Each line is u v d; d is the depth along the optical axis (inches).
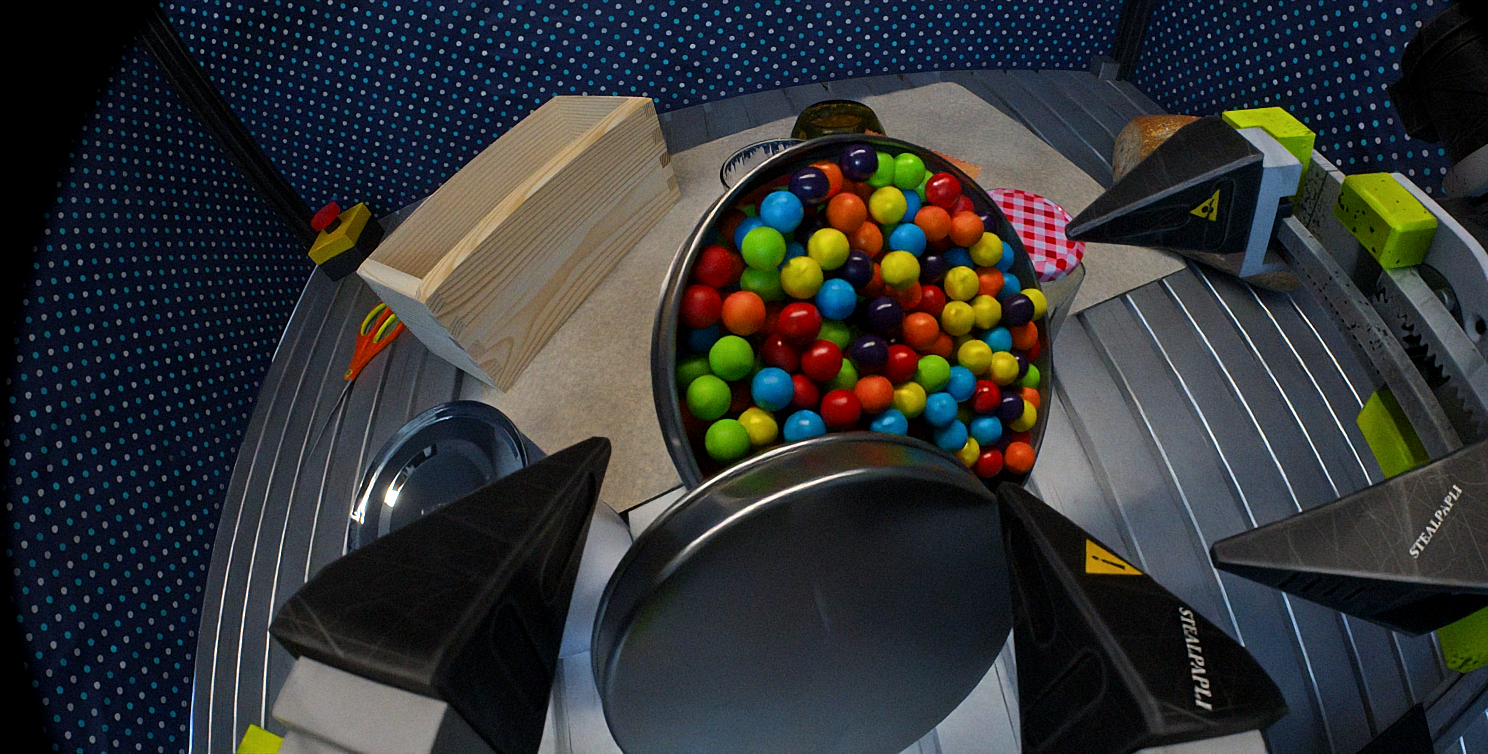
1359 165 11.01
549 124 14.83
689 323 3.55
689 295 3.46
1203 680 2.08
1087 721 2.38
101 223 7.53
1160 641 2.36
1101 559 3.06
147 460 10.29
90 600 7.18
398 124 17.14
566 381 13.98
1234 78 14.85
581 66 18.02
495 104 18.23
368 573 2.02
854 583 3.81
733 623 3.56
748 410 3.90
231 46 10.05
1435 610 2.30
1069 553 3.11
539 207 12.20
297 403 15.51
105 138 6.75
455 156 19.73
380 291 11.87
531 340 14.12
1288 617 9.60
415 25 13.67
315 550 12.73
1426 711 7.21
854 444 3.74
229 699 10.32
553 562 2.92
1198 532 10.75
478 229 11.09
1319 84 11.11
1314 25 9.97
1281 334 13.17
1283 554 2.57
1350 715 8.11
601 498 12.25
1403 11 6.45
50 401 6.25
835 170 3.78
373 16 12.51
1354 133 10.65
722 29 18.09
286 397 15.80
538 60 17.14
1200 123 4.19
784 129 19.05
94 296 7.75
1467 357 2.30
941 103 19.46
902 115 19.05
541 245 12.89
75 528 7.01
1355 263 3.78
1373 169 10.50
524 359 14.18
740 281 3.87
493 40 15.63
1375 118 9.54
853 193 4.20
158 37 7.15
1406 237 2.63
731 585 3.40
